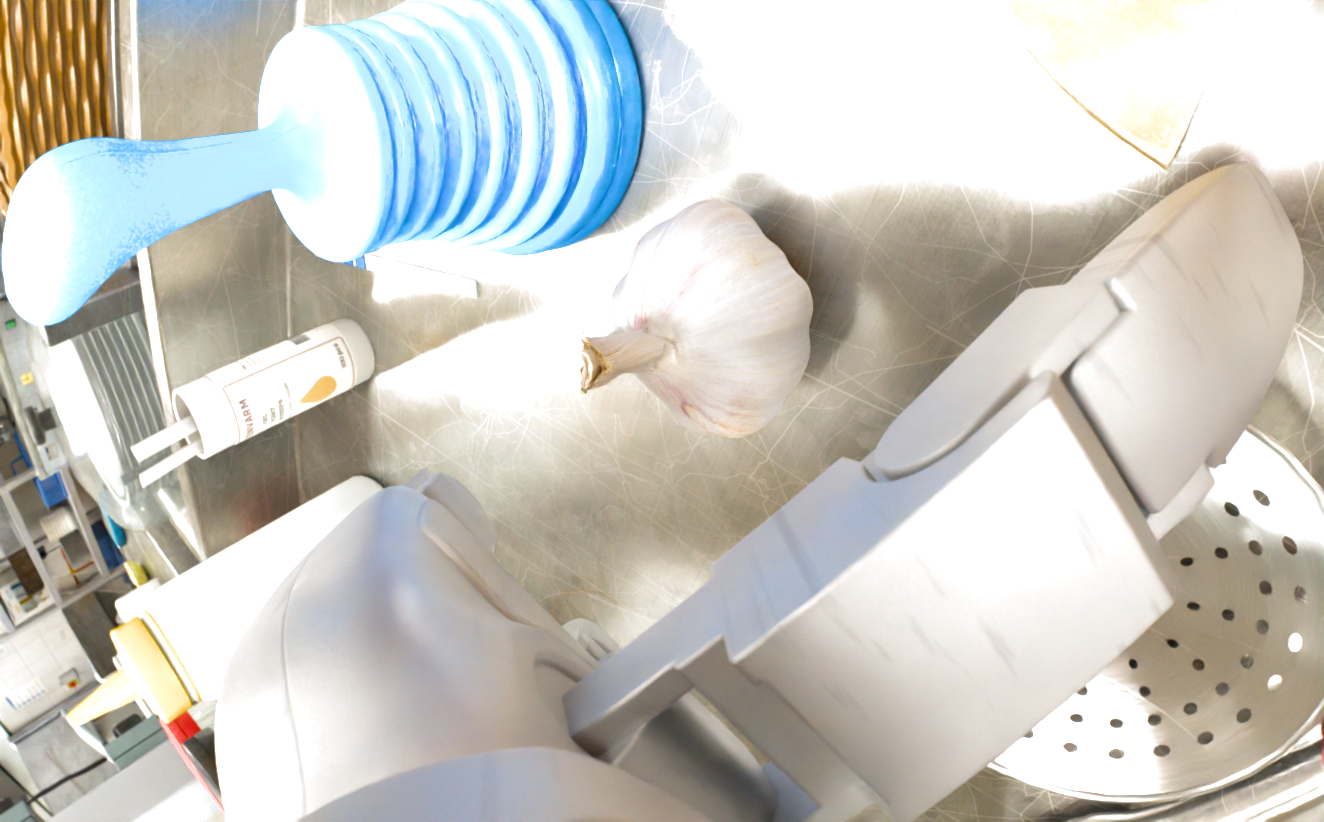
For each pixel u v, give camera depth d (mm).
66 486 2906
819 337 211
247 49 284
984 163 163
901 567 58
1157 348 62
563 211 222
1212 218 64
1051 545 58
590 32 195
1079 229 156
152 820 618
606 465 288
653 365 185
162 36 247
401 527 93
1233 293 64
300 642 73
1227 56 119
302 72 170
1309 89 111
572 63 197
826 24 171
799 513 75
